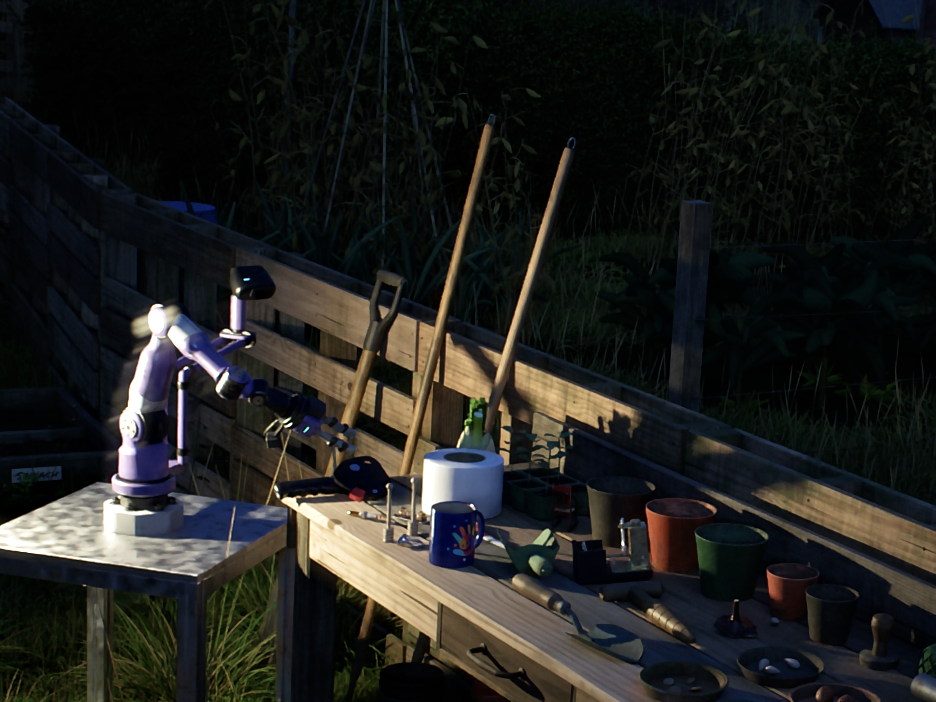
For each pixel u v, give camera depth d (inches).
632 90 492.94
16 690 184.37
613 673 118.01
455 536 134.26
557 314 387.38
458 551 134.60
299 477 209.07
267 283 161.06
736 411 321.55
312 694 152.46
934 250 373.51
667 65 498.71
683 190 456.56
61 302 283.57
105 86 547.87
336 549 145.44
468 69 477.45
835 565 132.97
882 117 524.05
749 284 337.77
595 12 501.38
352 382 196.97
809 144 430.07
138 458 148.78
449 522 133.97
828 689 114.68
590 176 492.41
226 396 143.53
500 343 181.24
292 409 145.70
